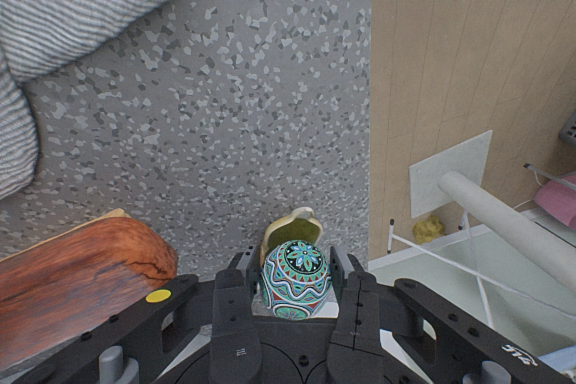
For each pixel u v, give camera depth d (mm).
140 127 103
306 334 75
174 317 103
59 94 91
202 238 150
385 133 1238
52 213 118
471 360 71
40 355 183
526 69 1198
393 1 895
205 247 155
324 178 143
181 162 117
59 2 75
